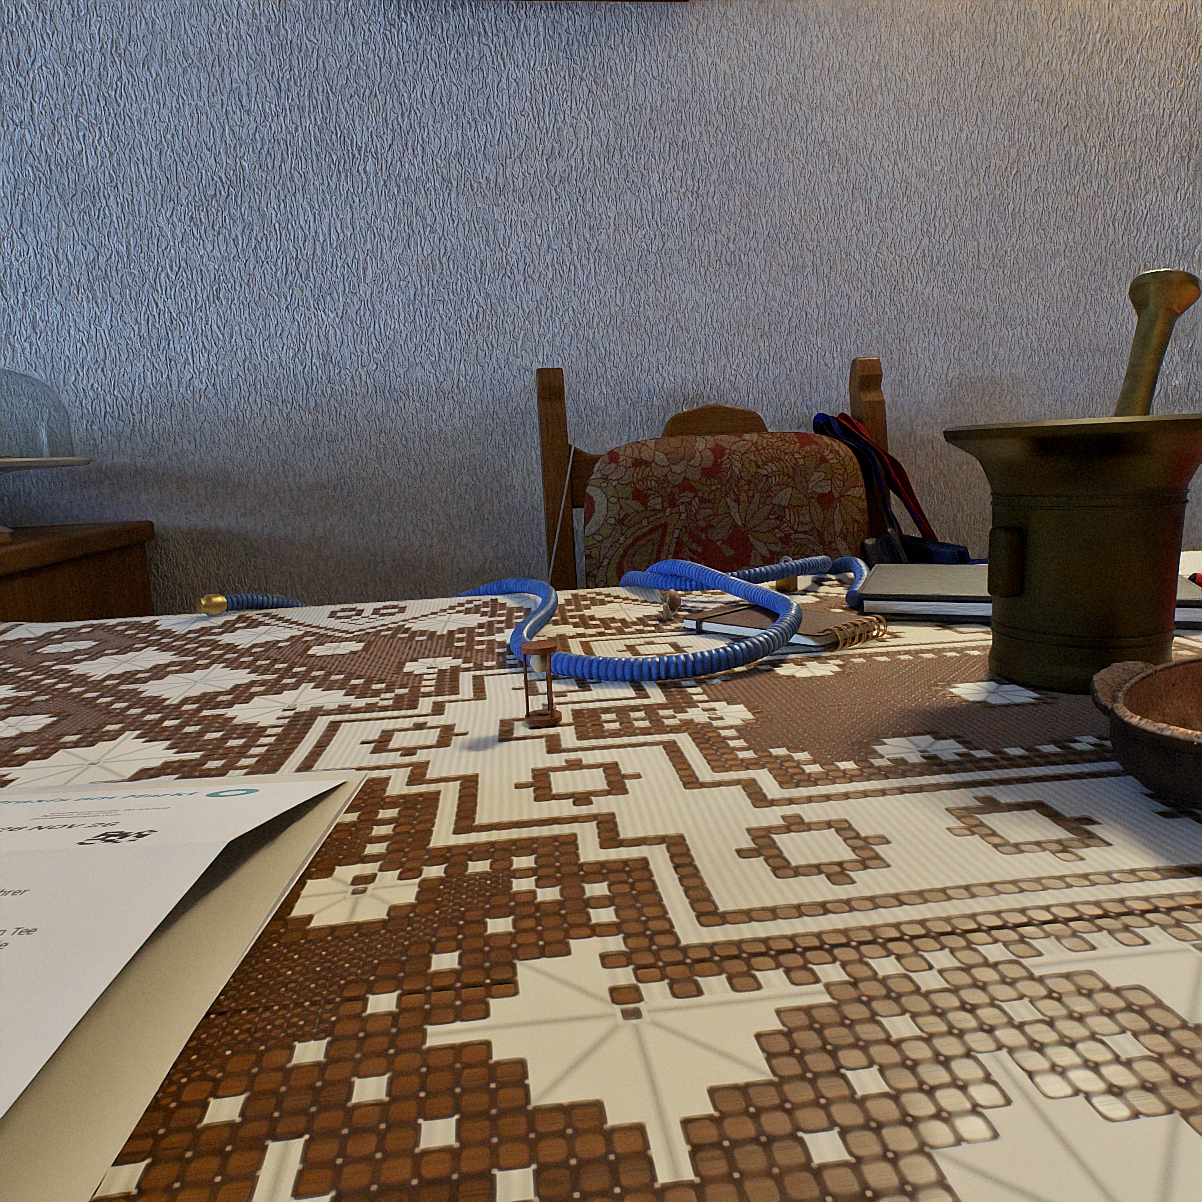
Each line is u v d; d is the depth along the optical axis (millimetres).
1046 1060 178
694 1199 149
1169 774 276
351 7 1130
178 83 1122
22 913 187
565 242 1209
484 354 1220
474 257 1198
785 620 517
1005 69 1239
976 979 204
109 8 1099
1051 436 386
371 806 326
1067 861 258
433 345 1211
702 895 250
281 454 1211
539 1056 185
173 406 1184
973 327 1295
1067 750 348
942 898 242
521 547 1271
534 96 1173
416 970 220
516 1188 152
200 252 1157
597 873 265
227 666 569
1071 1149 155
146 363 1172
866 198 1246
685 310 1243
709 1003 200
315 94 1142
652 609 697
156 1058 164
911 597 601
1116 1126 159
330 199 1165
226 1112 173
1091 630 413
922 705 415
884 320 1278
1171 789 279
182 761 386
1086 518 404
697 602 719
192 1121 172
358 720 436
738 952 221
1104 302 1312
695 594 753
